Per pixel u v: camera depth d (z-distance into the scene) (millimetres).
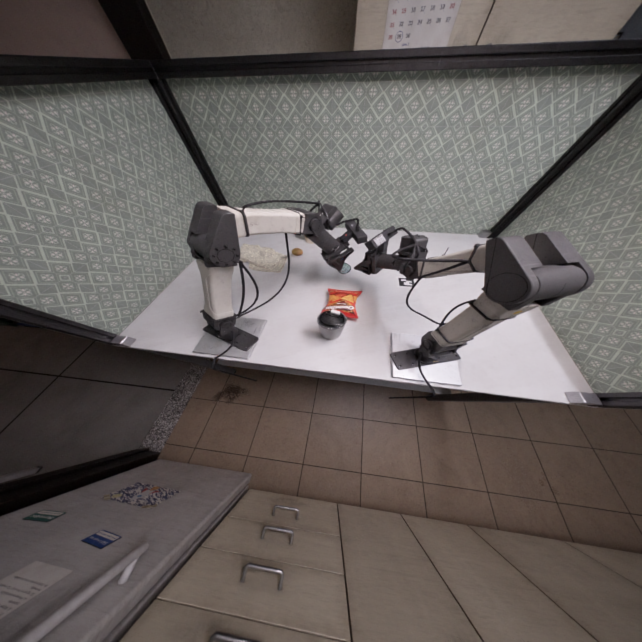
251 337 619
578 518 930
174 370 1440
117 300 641
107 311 619
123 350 1555
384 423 1196
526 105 583
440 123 643
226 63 564
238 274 850
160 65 585
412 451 1106
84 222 531
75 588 388
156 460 1048
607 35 573
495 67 510
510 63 501
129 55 838
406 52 506
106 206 571
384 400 1279
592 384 522
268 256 880
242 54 840
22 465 1104
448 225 982
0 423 1242
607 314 517
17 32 852
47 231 470
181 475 912
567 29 571
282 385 1354
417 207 917
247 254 884
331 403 1275
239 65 569
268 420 1220
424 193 854
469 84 560
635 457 1068
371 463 1076
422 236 475
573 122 602
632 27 2198
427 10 567
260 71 570
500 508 957
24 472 1031
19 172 418
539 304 281
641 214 488
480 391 524
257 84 616
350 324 671
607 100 554
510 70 529
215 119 712
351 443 1136
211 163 856
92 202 540
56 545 477
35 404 1310
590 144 620
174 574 511
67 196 492
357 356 595
